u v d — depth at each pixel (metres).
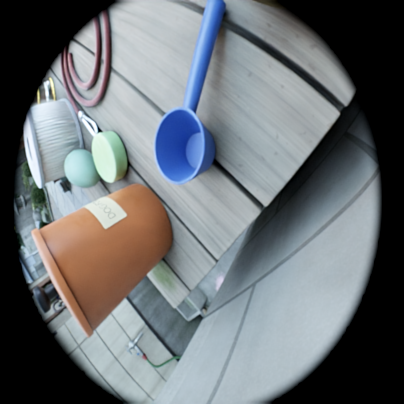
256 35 0.113
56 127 0.271
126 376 0.977
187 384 0.186
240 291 0.264
